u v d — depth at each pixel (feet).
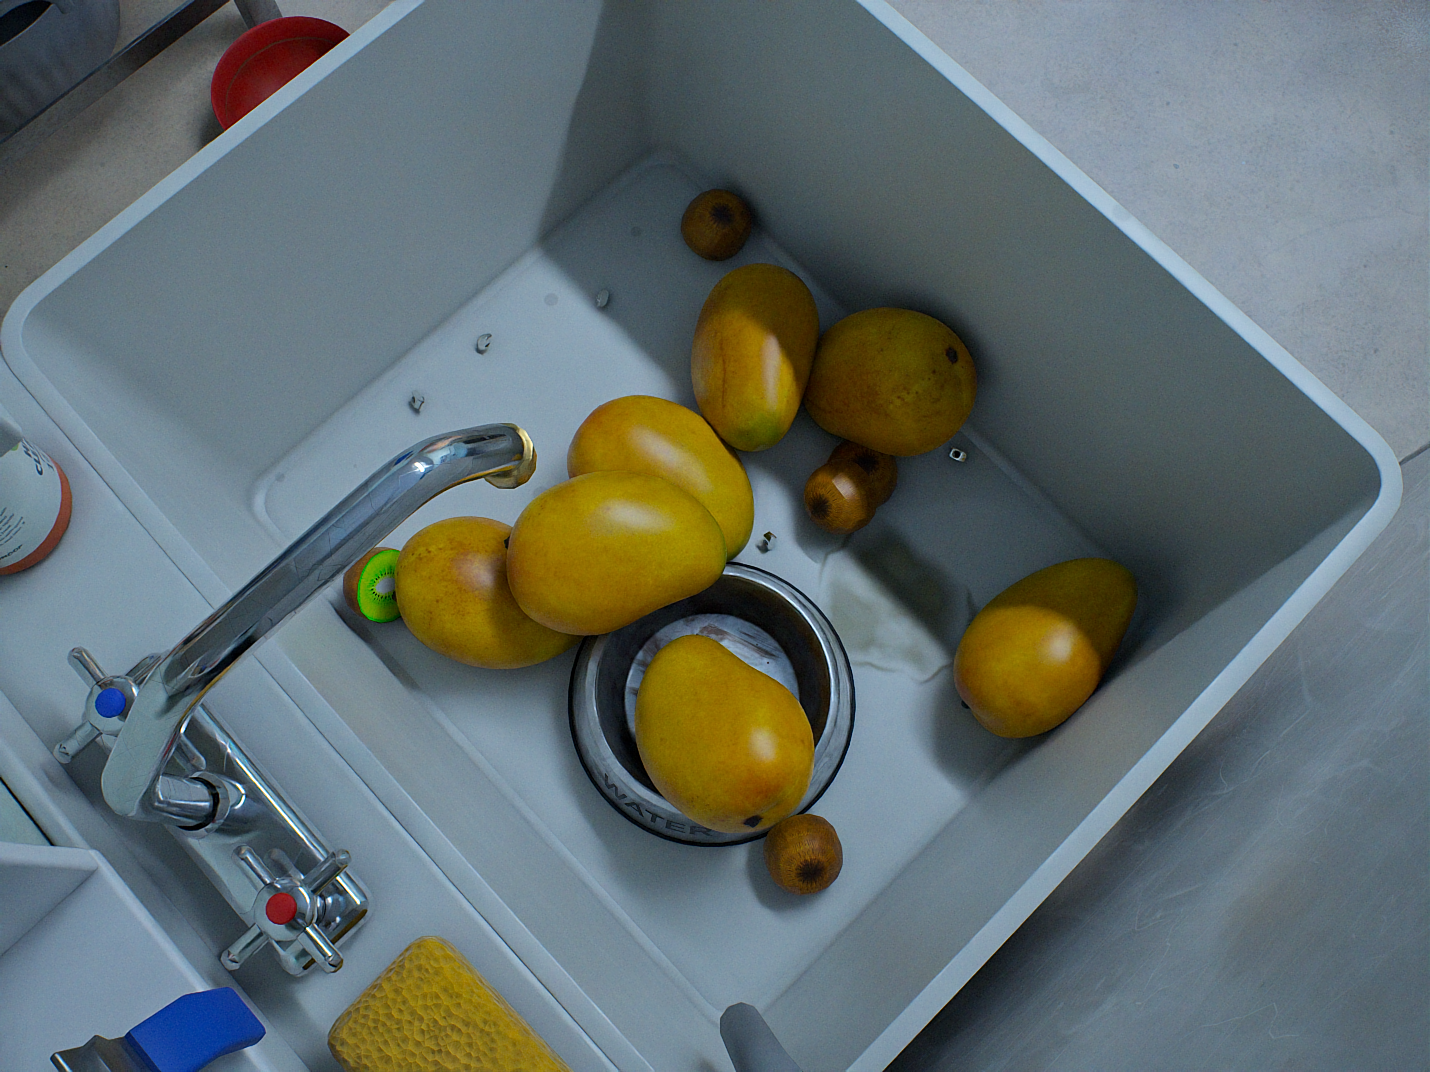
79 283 2.380
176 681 1.535
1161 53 5.855
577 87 3.116
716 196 3.430
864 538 3.321
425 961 1.931
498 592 3.010
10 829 1.847
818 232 3.303
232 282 2.702
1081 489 3.180
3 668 2.153
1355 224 5.636
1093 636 2.936
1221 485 2.713
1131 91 5.798
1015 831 2.457
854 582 3.290
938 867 2.774
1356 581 2.580
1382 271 5.576
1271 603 2.291
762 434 3.100
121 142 5.670
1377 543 2.709
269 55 5.597
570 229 3.542
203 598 2.194
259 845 2.013
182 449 2.950
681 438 3.116
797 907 3.077
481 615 2.994
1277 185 5.681
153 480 2.421
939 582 3.287
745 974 3.034
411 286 3.213
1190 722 2.154
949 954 2.093
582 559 2.831
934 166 2.716
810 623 3.059
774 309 3.126
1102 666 2.956
